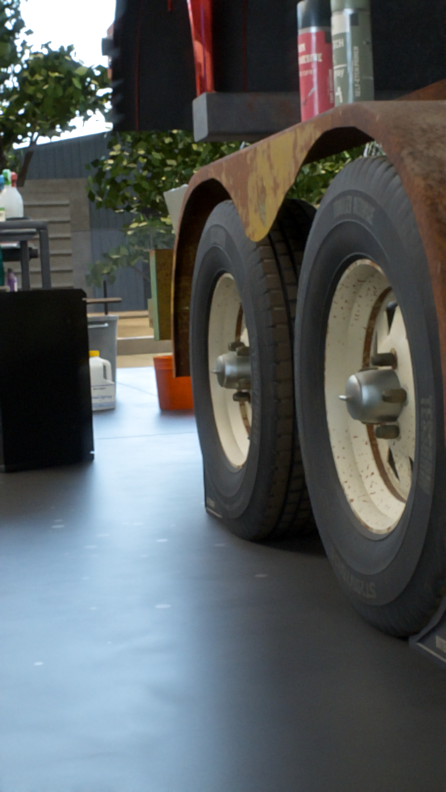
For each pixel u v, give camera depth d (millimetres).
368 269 2005
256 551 2663
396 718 1599
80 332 4237
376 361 1987
